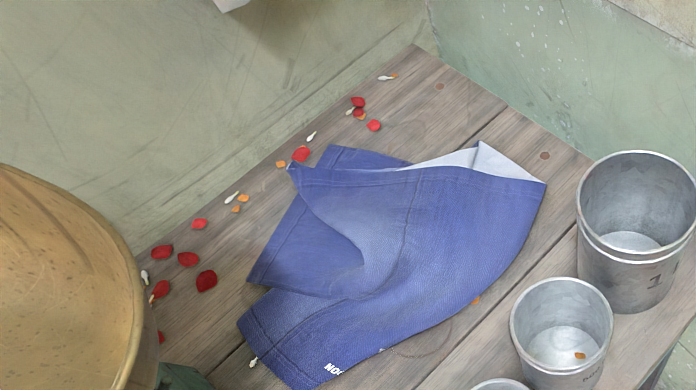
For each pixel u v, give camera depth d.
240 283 0.571
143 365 0.307
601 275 0.500
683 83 0.527
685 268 0.580
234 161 0.626
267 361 0.533
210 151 0.598
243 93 0.588
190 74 0.543
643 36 0.515
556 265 0.581
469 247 0.569
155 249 0.582
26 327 0.375
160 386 0.351
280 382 0.533
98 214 0.318
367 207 0.571
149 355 0.317
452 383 0.533
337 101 0.661
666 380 1.152
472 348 0.546
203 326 0.554
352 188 0.596
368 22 0.653
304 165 0.615
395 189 0.591
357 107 0.657
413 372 0.537
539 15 0.584
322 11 0.602
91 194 0.545
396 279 0.554
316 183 0.588
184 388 0.478
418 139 0.639
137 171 0.558
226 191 0.613
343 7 0.618
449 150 0.634
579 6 0.538
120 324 0.372
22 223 0.355
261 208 0.605
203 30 0.532
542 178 0.621
